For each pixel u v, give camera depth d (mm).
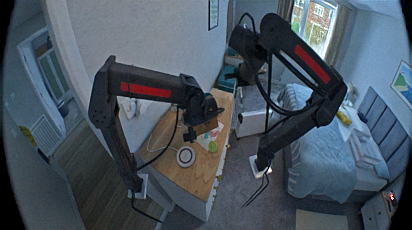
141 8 414
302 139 964
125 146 289
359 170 543
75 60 203
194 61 1045
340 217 639
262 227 919
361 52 1040
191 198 504
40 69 1247
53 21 111
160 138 601
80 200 839
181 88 276
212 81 1740
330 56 1767
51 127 1095
